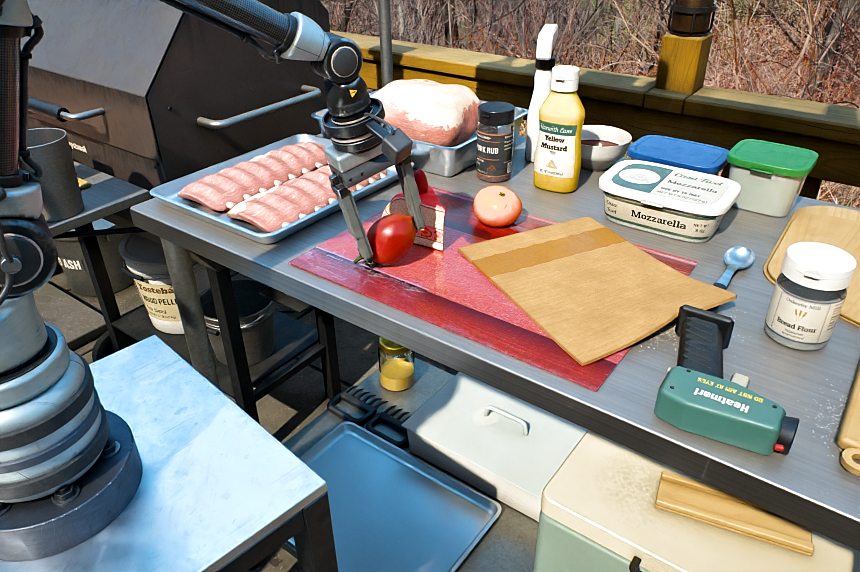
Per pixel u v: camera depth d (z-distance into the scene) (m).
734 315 0.765
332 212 1.005
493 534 1.296
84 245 1.847
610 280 0.820
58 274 2.652
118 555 0.662
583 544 1.049
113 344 2.040
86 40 1.334
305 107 1.521
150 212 1.023
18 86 0.543
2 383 0.596
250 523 0.692
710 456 0.584
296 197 0.998
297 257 0.889
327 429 1.549
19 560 0.656
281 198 0.984
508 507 1.351
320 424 1.563
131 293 2.524
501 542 1.280
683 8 1.466
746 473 0.568
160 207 1.038
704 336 0.671
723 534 0.995
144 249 1.832
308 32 0.646
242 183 1.056
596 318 0.748
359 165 0.748
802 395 0.647
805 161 0.955
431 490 1.389
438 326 0.755
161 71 1.211
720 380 0.609
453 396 1.519
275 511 0.705
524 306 0.773
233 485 0.736
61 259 2.427
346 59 0.675
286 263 0.882
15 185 0.565
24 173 0.577
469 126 1.198
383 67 1.393
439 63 1.853
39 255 0.580
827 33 8.000
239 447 0.785
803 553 0.961
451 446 1.387
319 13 1.470
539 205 1.026
